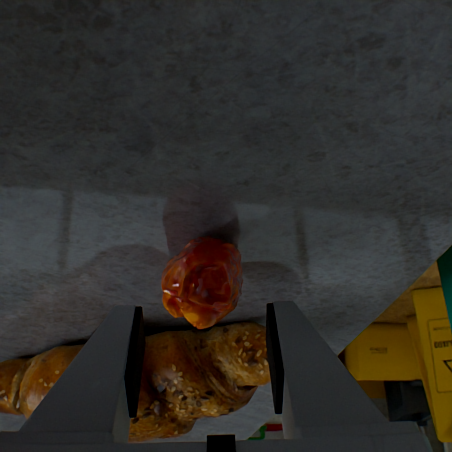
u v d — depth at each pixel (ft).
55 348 0.960
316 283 0.821
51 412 0.480
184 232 0.691
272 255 0.747
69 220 0.660
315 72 0.481
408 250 0.749
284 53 0.462
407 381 8.965
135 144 0.552
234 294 0.697
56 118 0.516
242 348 0.872
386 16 0.433
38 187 0.604
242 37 0.447
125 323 0.593
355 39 0.452
